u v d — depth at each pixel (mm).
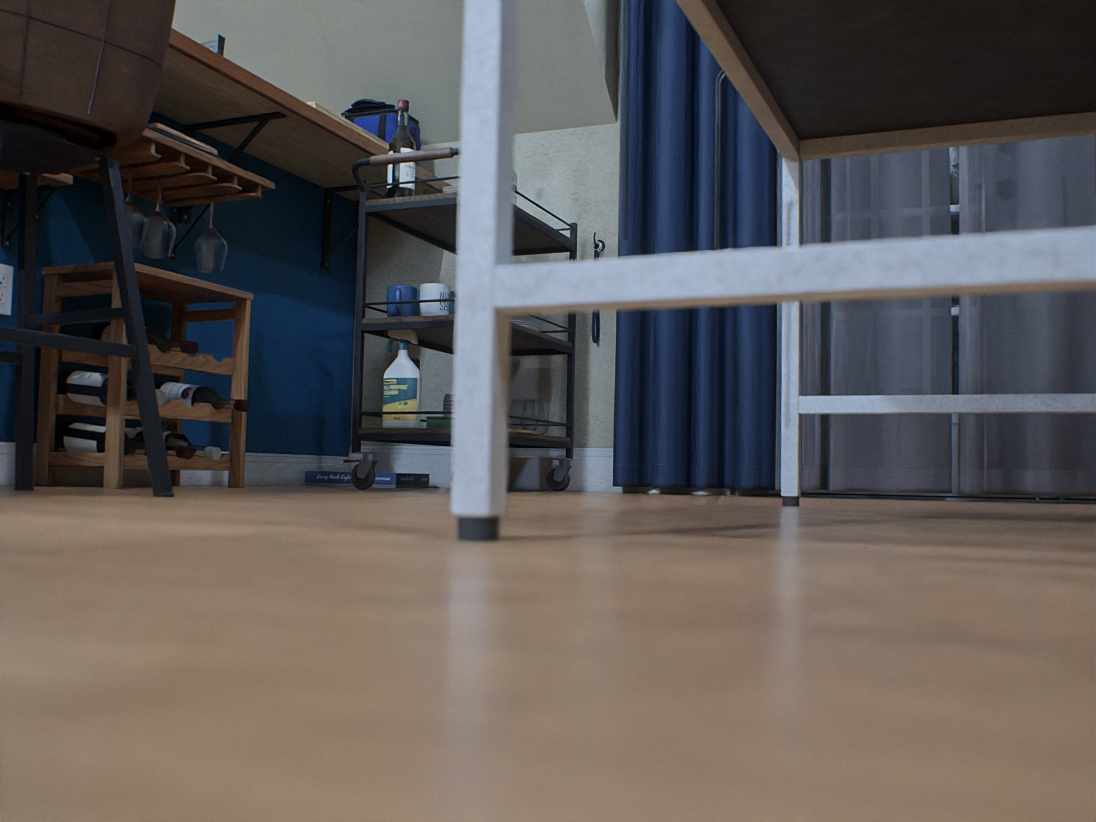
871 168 3034
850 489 2934
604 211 3419
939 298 2887
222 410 2709
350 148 3127
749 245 3044
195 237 2981
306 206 3483
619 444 3149
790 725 228
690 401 3211
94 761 188
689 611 420
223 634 337
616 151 3416
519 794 175
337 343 3654
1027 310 2807
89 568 537
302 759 193
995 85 1770
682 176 3191
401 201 2852
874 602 461
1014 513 1833
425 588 484
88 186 2612
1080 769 194
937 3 1470
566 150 3484
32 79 1623
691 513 1551
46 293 2442
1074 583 561
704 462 3048
